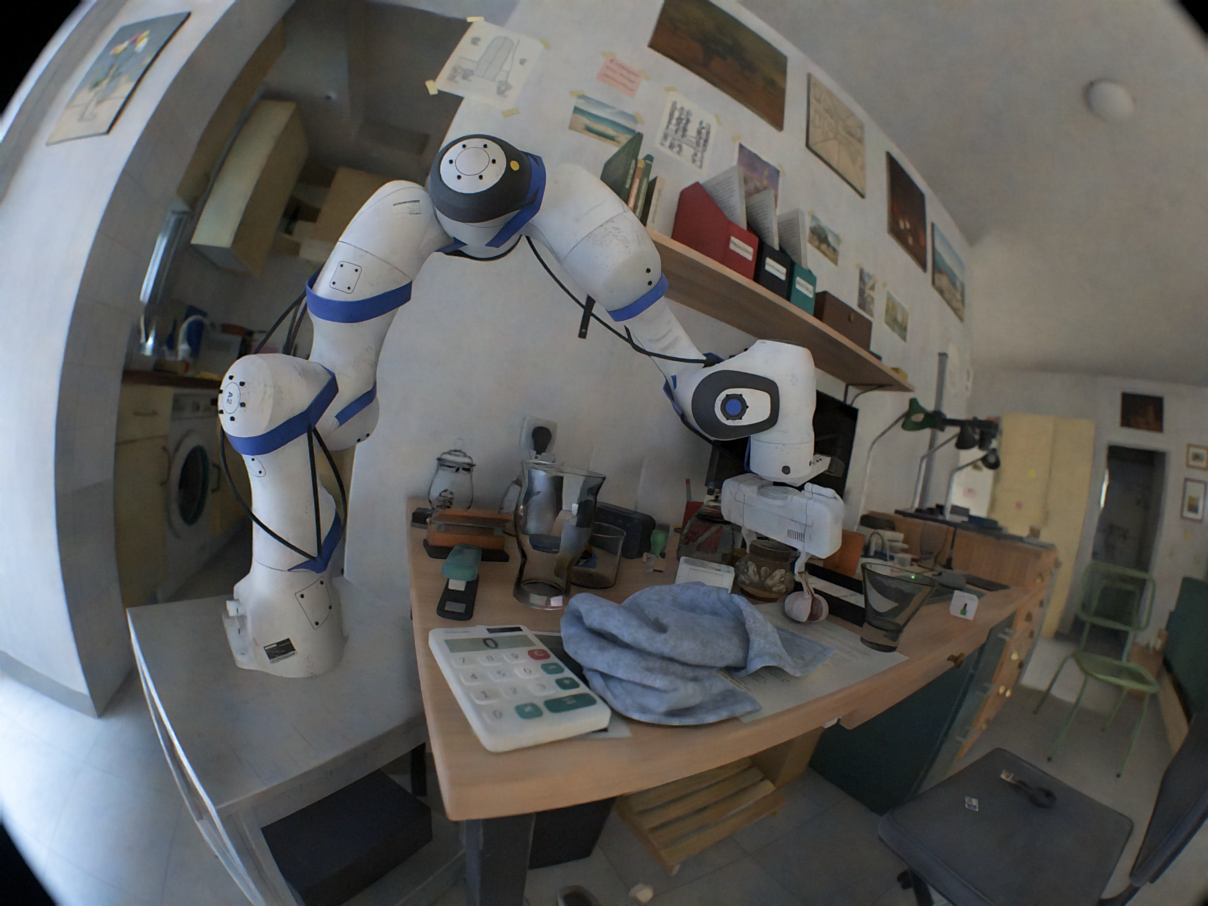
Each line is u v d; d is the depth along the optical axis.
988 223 1.794
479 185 0.354
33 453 0.304
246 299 2.197
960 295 1.970
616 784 0.216
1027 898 0.201
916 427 1.228
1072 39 0.397
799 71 1.189
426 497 0.833
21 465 0.276
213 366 1.787
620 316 0.528
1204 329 1.087
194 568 1.290
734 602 0.384
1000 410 3.853
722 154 1.066
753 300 0.928
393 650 0.546
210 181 0.970
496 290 0.842
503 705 0.231
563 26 0.768
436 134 2.135
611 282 0.467
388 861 0.454
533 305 0.886
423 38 1.267
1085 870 0.187
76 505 0.446
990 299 2.605
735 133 1.078
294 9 0.729
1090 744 1.000
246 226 1.466
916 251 1.648
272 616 0.392
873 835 0.823
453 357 0.822
